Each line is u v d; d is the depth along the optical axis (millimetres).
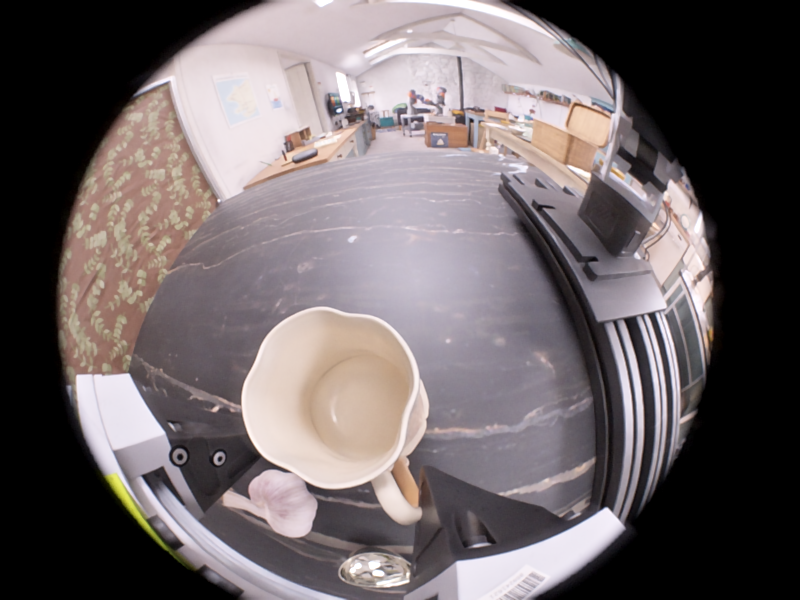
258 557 51
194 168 365
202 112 384
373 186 338
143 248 252
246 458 53
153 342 217
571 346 140
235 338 195
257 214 367
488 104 3602
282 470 118
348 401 140
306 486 110
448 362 156
